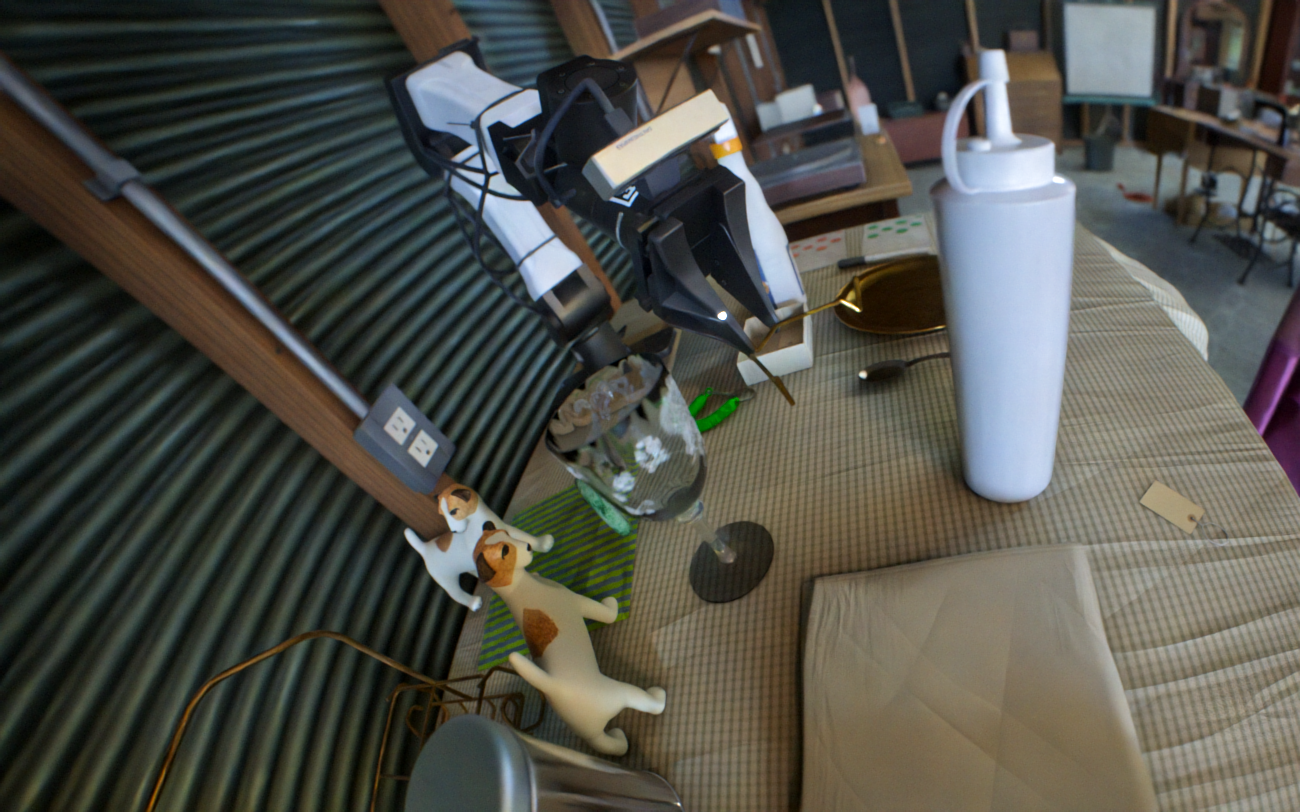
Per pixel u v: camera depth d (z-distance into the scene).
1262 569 0.269
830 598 0.293
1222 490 0.303
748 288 0.303
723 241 0.269
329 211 0.249
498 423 0.606
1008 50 2.668
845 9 2.407
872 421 0.401
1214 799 0.214
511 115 0.188
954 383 0.268
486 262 0.532
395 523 0.420
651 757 0.289
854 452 0.385
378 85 0.242
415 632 0.441
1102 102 2.857
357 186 0.271
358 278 0.316
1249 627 0.254
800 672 0.300
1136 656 0.262
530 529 0.440
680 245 0.232
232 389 0.192
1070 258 0.184
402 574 0.427
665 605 0.347
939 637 0.271
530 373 0.675
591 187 0.220
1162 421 0.345
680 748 0.289
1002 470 0.298
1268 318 1.705
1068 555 0.281
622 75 0.162
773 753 0.277
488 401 0.584
